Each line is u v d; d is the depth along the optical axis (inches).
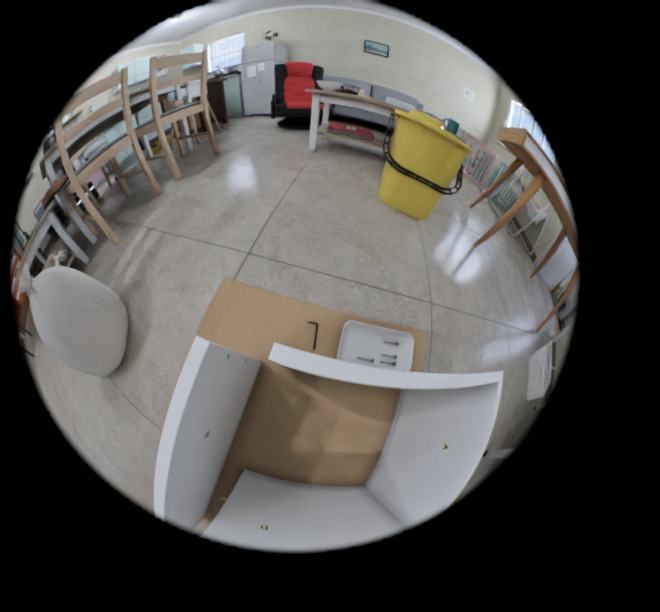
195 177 32.52
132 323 14.99
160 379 12.22
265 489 5.64
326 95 25.55
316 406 12.12
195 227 23.32
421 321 16.33
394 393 12.28
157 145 51.42
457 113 43.33
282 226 23.30
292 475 7.96
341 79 56.50
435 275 19.71
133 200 30.09
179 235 22.58
